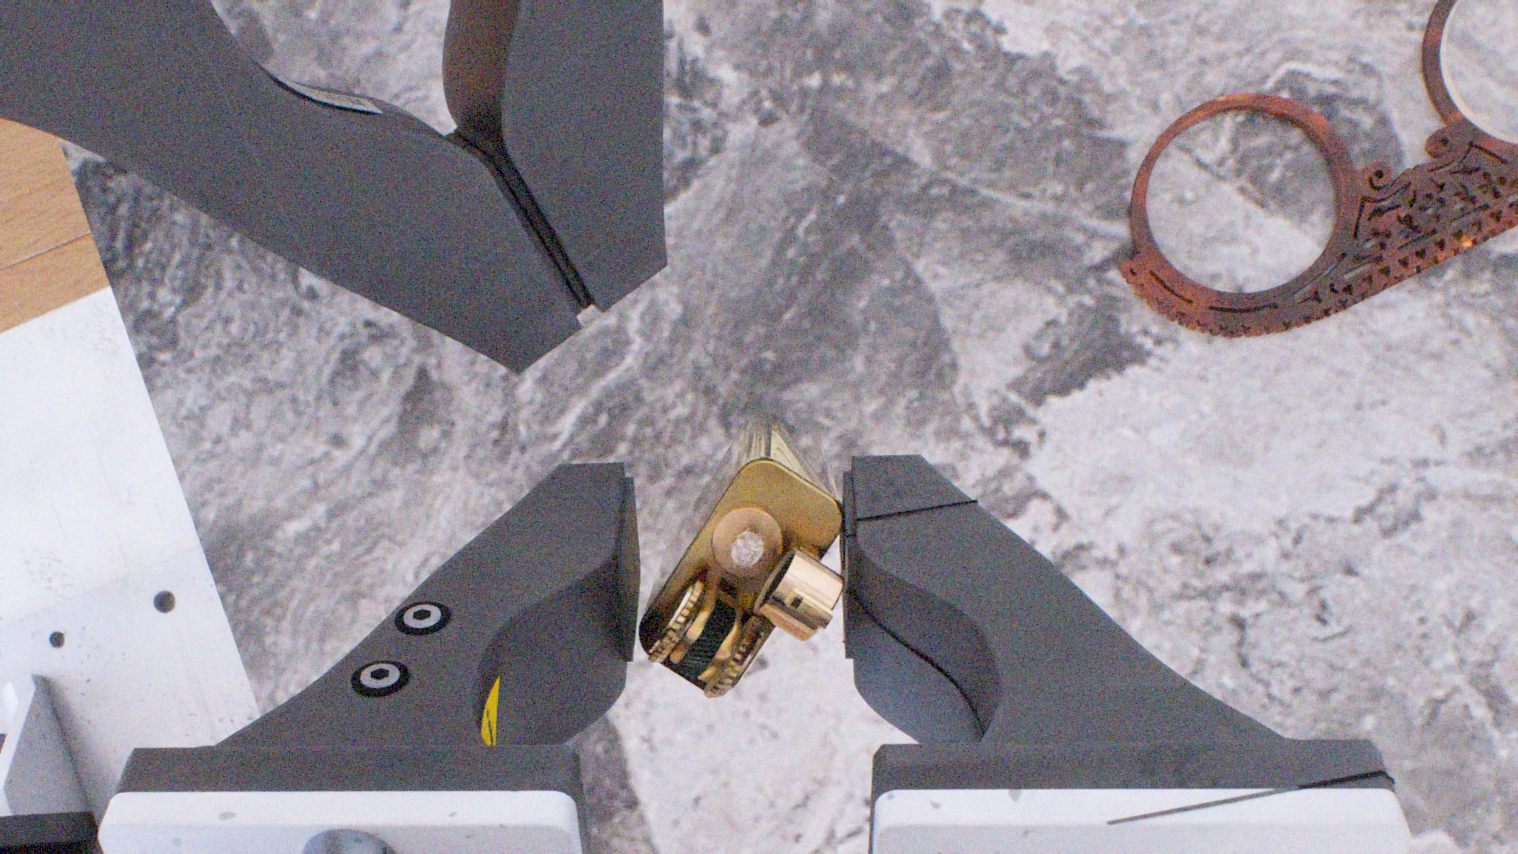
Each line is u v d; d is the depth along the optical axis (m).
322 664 0.378
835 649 0.365
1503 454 0.351
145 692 0.646
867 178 0.367
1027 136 0.364
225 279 0.383
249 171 0.151
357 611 0.377
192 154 0.149
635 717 0.370
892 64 0.367
